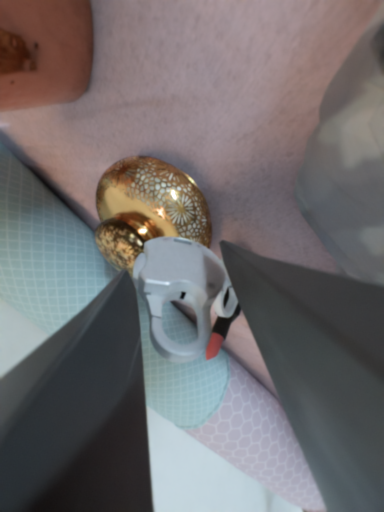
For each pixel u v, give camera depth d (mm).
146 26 94
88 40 107
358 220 74
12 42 82
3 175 192
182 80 103
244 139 107
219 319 178
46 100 119
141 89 116
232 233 157
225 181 129
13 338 287
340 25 68
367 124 54
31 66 94
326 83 78
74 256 211
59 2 88
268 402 330
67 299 203
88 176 198
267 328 51
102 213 148
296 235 132
